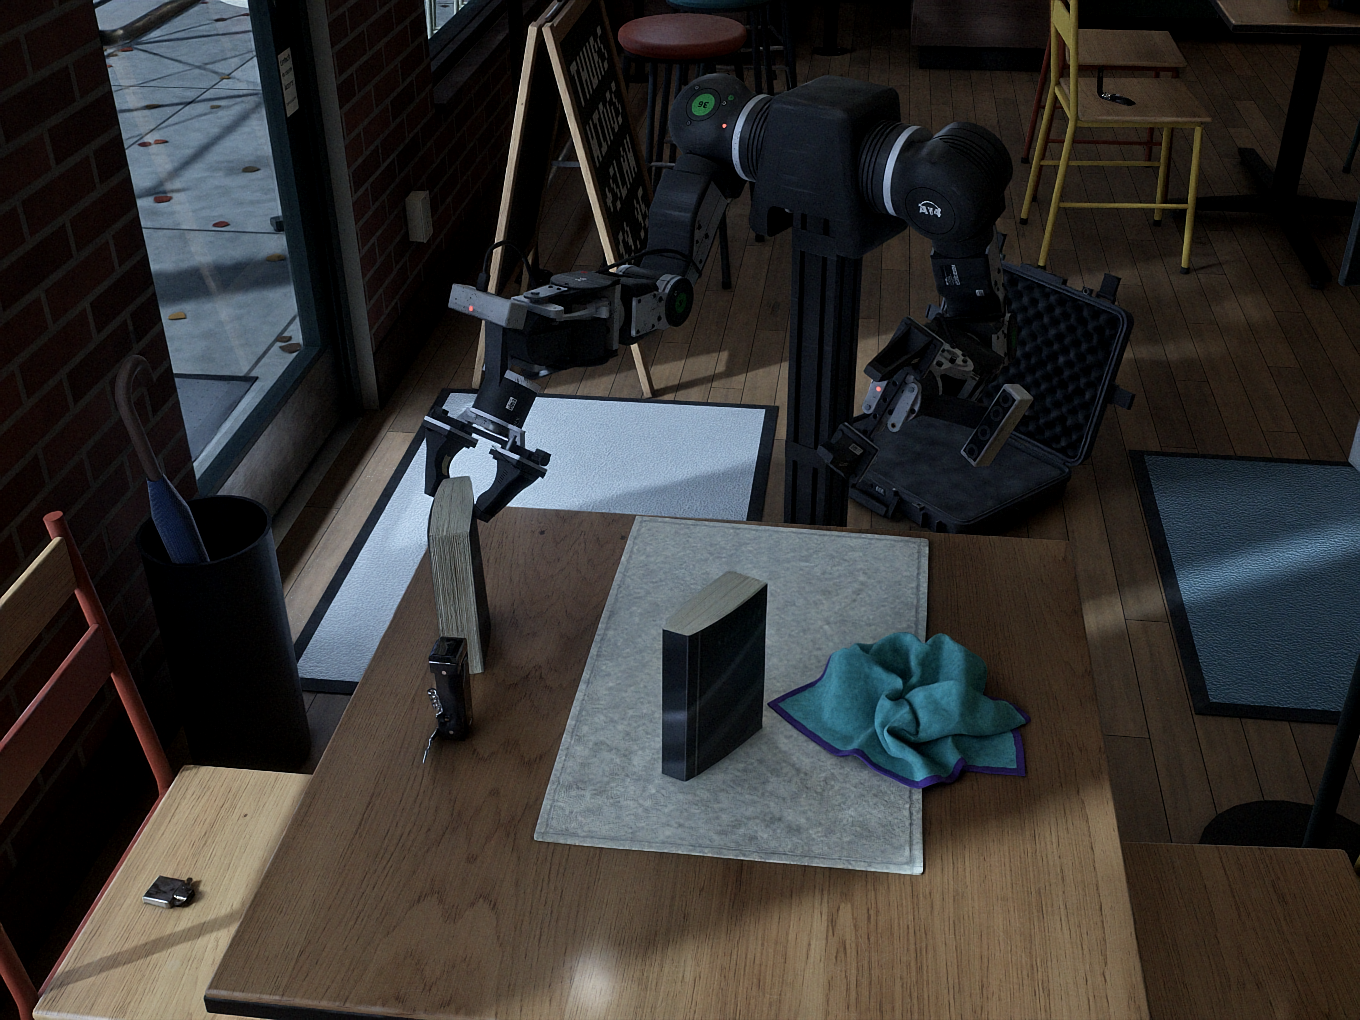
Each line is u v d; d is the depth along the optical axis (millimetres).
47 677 2180
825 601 1638
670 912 1259
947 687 1428
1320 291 4173
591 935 1238
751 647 1383
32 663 2138
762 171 1644
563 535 1761
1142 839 2361
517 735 1455
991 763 1411
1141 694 2669
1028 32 5975
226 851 1724
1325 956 1578
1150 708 2636
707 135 1671
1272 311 4062
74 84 2155
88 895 2280
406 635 1596
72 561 1660
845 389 1794
